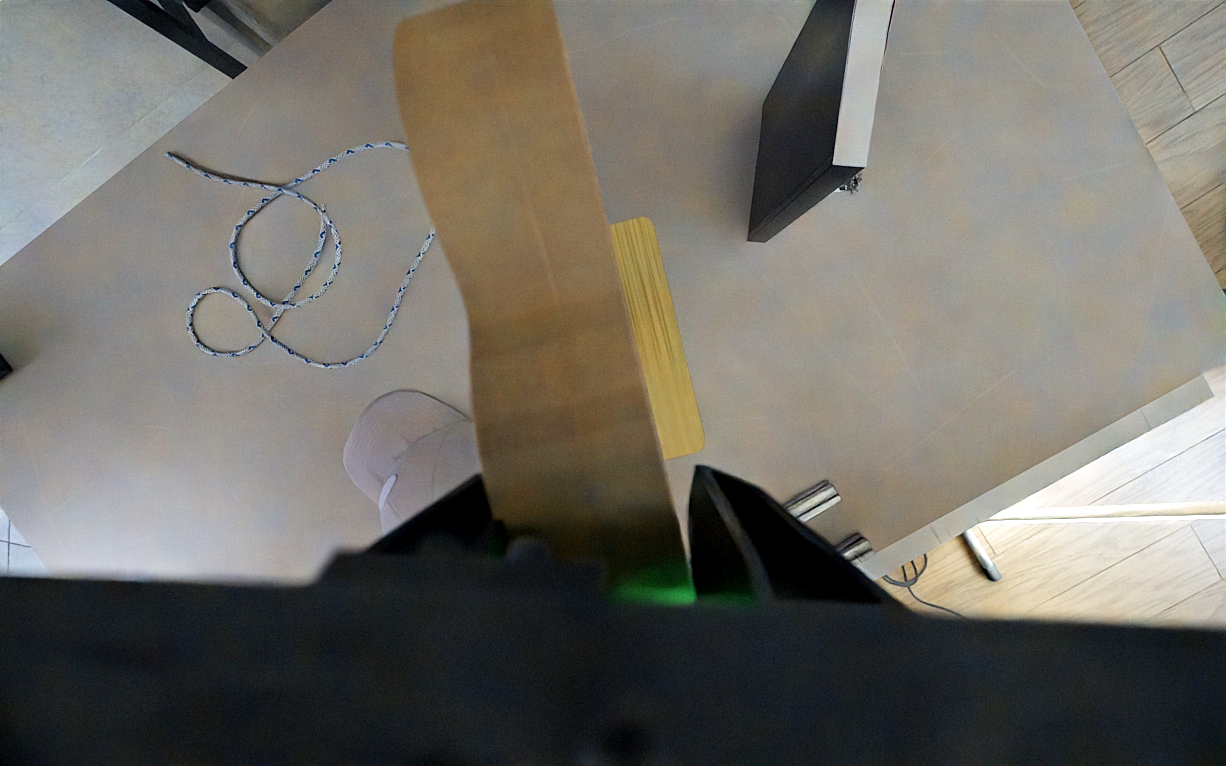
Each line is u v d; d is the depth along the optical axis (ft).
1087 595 3.993
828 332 1.548
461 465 1.376
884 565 1.637
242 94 1.565
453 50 0.227
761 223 1.351
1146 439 3.822
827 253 1.520
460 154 0.223
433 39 0.232
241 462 1.715
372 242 1.597
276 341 1.630
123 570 1.792
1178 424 3.795
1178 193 3.603
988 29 1.421
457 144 0.223
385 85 1.536
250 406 1.688
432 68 0.226
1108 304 1.491
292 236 1.610
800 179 1.024
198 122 1.583
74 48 2.072
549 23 0.223
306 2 1.937
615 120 1.509
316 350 1.651
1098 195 1.456
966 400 1.548
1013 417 1.546
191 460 1.725
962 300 1.513
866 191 1.492
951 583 4.047
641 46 1.480
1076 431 1.540
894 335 1.537
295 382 1.669
